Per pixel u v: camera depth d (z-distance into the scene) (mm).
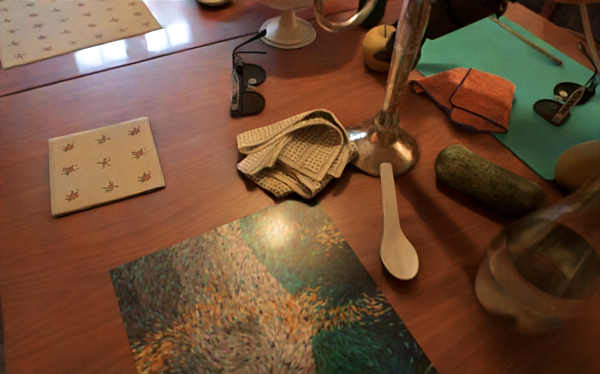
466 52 786
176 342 430
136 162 578
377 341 438
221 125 639
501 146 631
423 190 571
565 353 437
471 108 664
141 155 586
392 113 556
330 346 433
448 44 801
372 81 722
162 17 835
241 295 465
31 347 422
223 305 457
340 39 804
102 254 492
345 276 484
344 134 577
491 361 429
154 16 836
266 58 755
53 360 415
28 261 483
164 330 437
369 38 703
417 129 649
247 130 634
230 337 435
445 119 666
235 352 426
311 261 495
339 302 464
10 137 609
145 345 427
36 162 580
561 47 814
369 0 411
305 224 529
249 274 482
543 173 595
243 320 447
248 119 650
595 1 442
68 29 795
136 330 436
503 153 622
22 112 644
